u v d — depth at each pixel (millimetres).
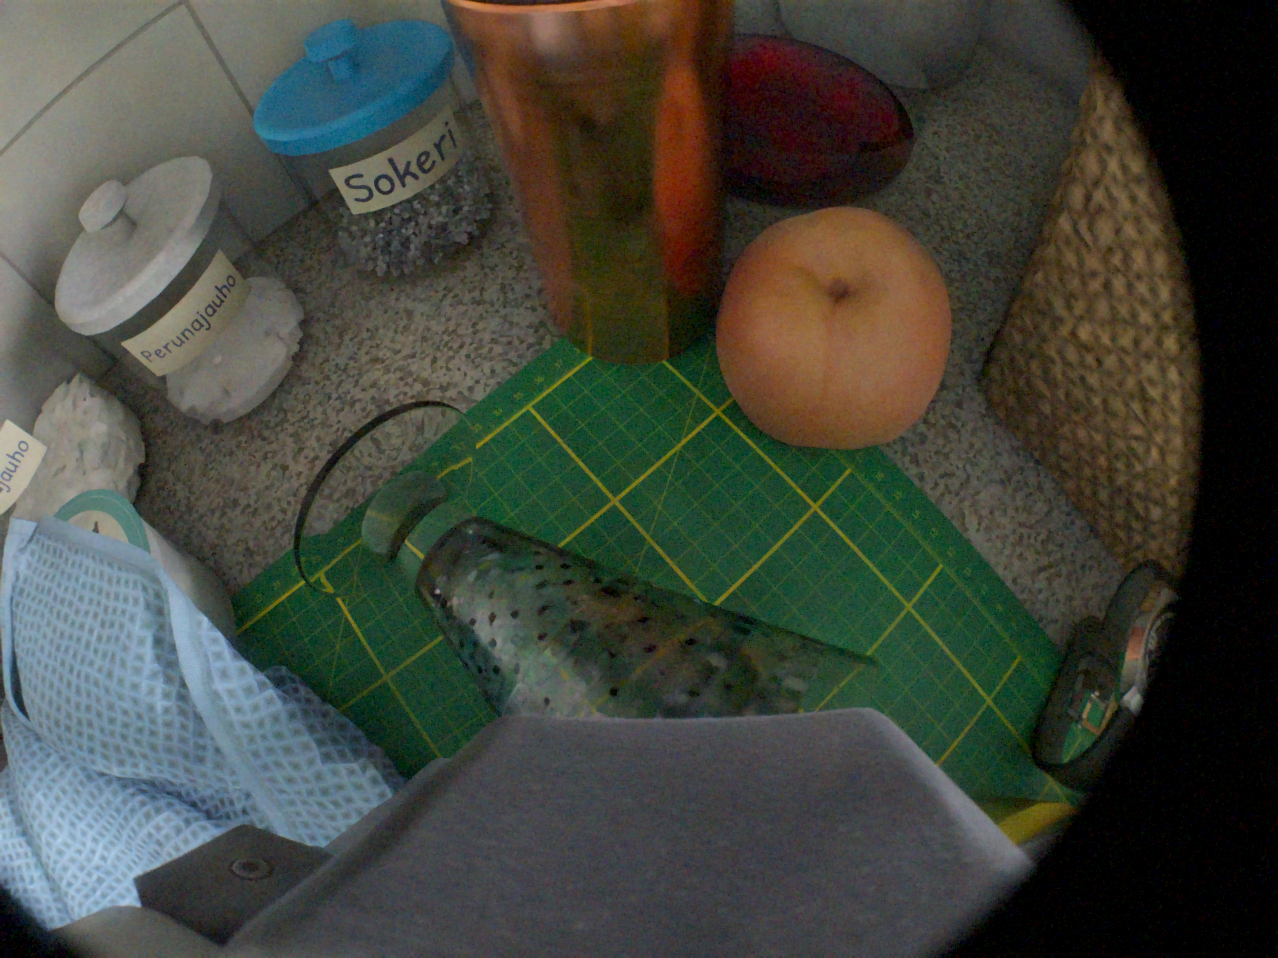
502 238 287
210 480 261
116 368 317
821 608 178
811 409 159
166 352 220
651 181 153
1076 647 136
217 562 240
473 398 249
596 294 199
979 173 246
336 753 156
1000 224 229
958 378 203
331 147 210
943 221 238
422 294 281
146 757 149
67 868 133
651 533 204
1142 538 127
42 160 213
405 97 205
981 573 165
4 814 149
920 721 150
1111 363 118
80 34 184
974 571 166
